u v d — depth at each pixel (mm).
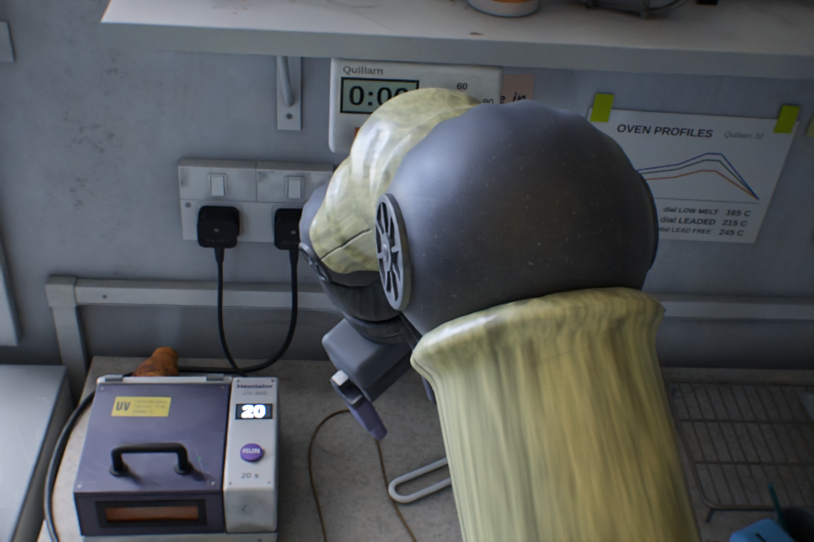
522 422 317
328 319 1107
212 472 873
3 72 909
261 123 955
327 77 929
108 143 959
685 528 319
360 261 558
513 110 347
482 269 325
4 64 904
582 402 316
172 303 1061
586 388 317
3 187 982
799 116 982
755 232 1064
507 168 327
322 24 677
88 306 1078
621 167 343
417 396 1082
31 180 979
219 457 887
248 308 1091
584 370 319
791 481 1026
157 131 954
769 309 1112
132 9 672
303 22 677
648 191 363
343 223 543
